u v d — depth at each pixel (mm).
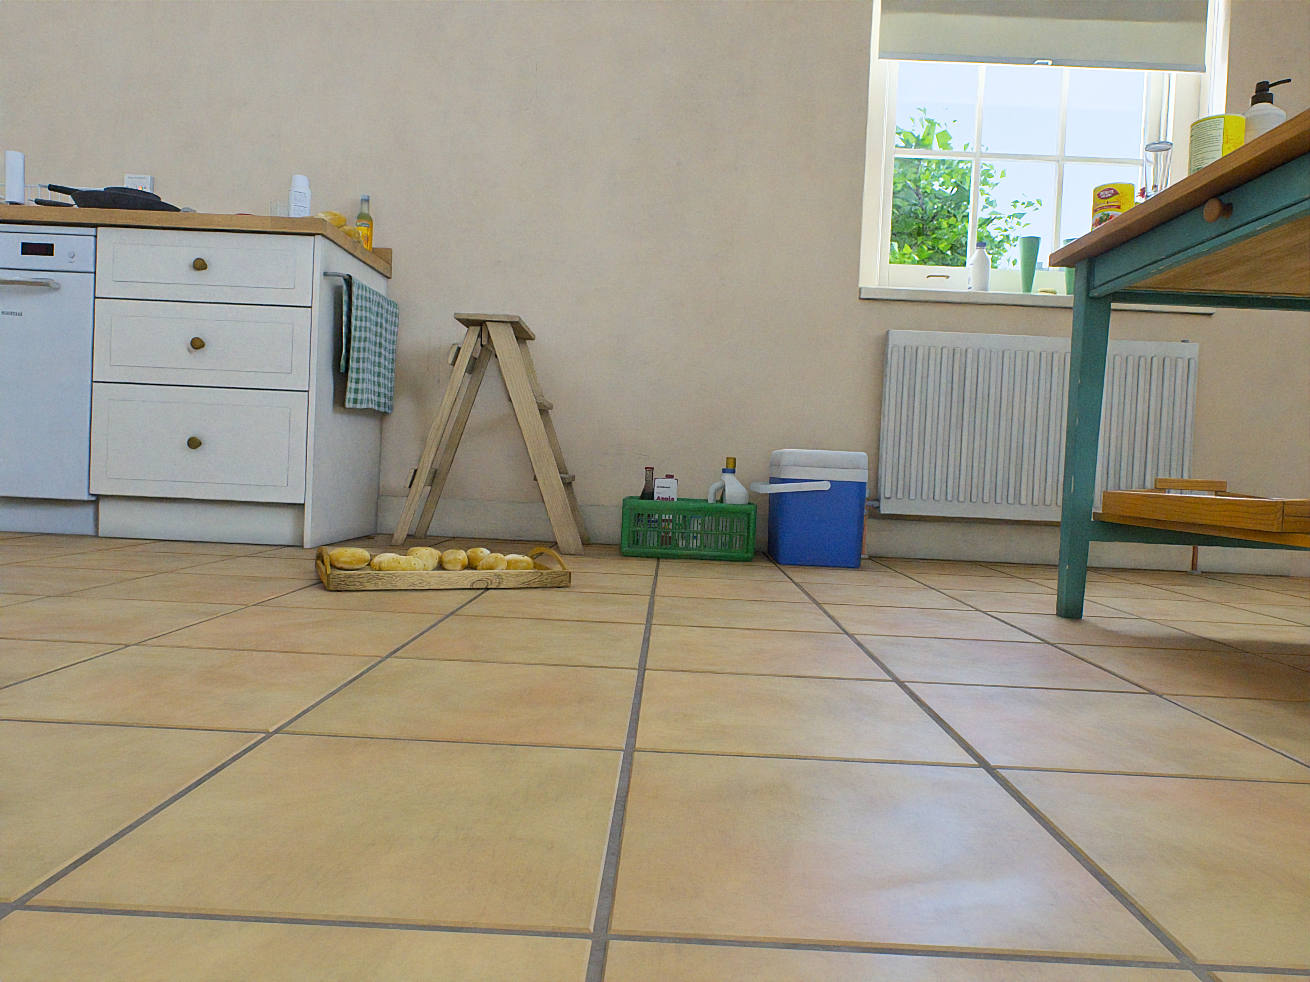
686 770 820
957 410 2953
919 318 3036
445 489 3067
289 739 855
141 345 2483
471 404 2947
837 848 665
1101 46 3075
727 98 3026
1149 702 1160
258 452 2487
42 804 678
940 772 846
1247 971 524
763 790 778
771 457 2944
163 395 2488
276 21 3036
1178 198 1431
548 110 3033
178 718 905
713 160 3031
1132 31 3072
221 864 594
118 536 2549
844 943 533
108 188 2532
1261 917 587
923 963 513
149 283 2481
